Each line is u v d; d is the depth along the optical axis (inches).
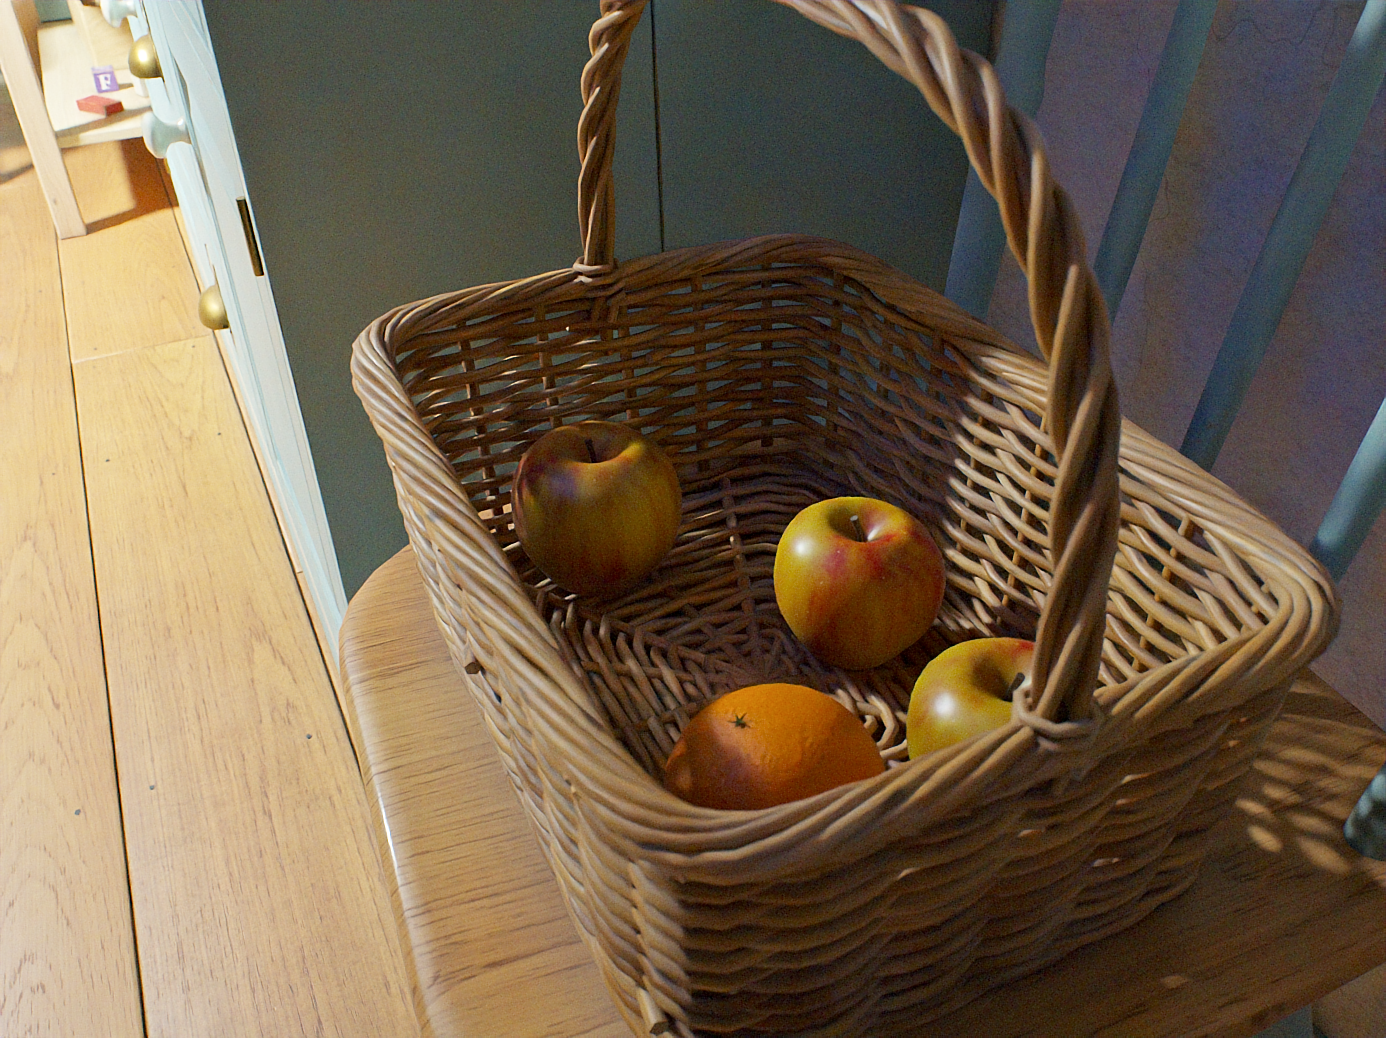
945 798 11.92
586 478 20.38
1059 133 29.57
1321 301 24.08
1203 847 16.23
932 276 33.71
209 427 63.57
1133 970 16.01
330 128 24.95
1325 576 14.74
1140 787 14.14
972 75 11.65
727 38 27.63
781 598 19.73
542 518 20.51
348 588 30.74
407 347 21.30
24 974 36.96
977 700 16.15
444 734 19.88
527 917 16.95
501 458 22.94
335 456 28.74
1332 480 24.97
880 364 22.74
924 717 16.54
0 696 47.11
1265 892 16.96
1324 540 18.41
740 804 14.93
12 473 60.36
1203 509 15.99
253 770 43.61
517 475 21.12
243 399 65.92
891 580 18.73
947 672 16.74
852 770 15.30
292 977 36.65
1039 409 19.02
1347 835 17.63
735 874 11.41
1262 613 15.54
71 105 88.85
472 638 17.37
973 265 24.92
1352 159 22.65
